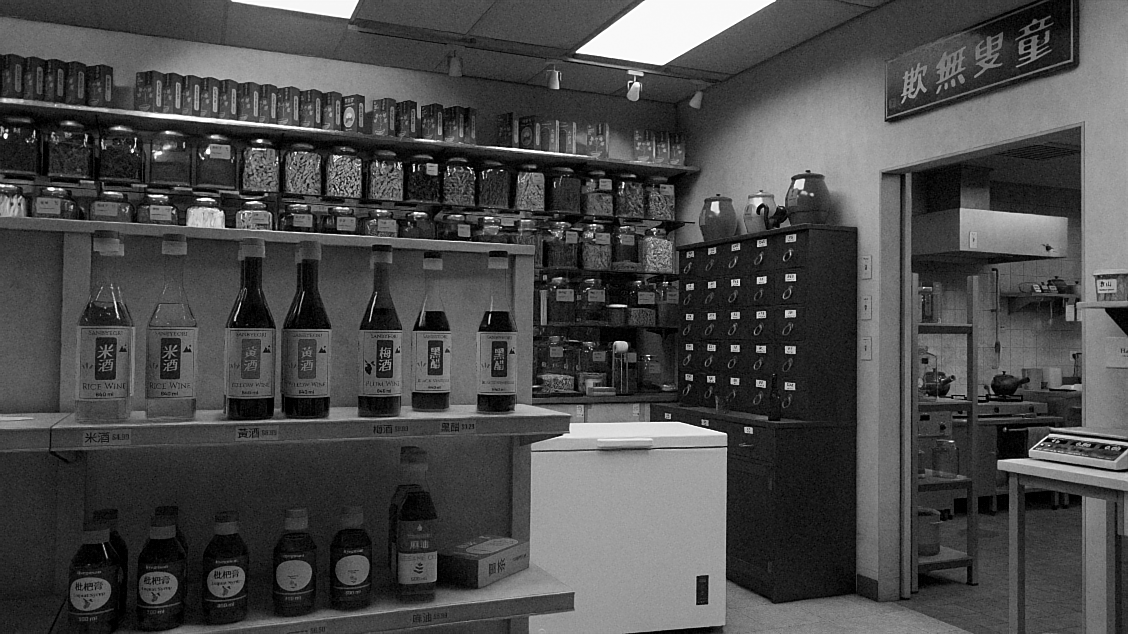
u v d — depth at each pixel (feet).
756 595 14.239
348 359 5.453
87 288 4.853
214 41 16.279
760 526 14.218
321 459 5.379
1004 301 24.133
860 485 14.395
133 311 4.993
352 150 16.590
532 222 17.979
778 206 15.477
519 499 5.808
